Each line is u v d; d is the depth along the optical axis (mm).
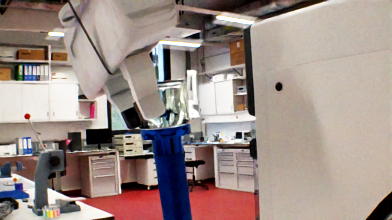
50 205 1758
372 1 248
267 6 7112
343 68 266
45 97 7272
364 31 253
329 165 277
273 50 318
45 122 7535
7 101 6783
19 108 6920
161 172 334
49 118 7300
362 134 256
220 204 6400
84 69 360
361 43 256
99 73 322
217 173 8093
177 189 335
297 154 300
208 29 8510
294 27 300
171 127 322
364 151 255
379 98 246
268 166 324
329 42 276
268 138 324
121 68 295
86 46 326
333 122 274
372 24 249
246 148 7679
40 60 7215
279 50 313
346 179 266
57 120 7374
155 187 8532
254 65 335
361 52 256
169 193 334
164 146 330
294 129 302
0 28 5950
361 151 256
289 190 306
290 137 305
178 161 335
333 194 274
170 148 331
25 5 6591
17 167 3429
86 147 7986
